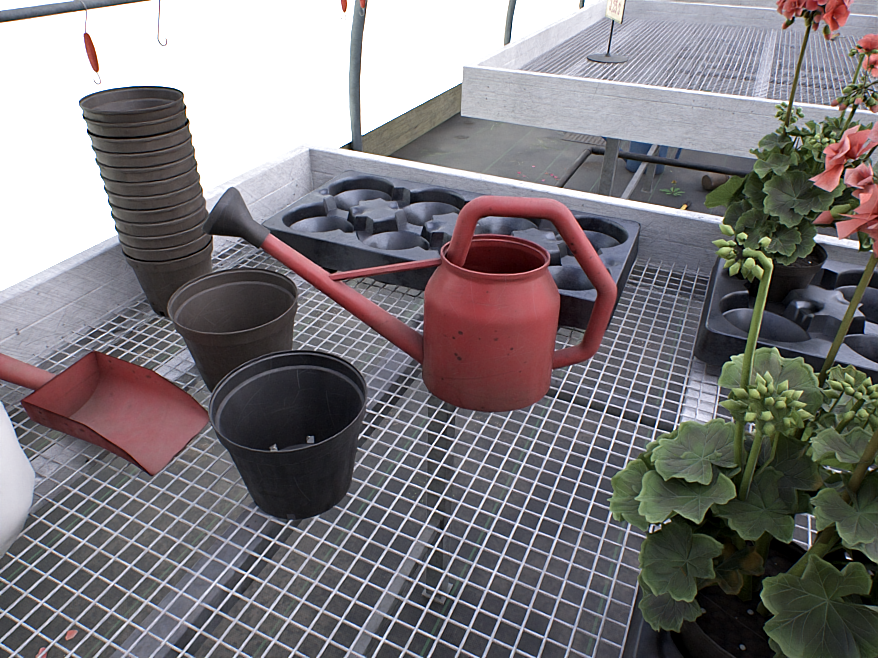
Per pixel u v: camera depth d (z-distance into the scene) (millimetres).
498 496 1615
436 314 675
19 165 1777
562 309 816
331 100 3078
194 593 570
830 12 674
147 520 1538
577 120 1769
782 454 383
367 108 3350
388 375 833
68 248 2003
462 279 650
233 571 589
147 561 1444
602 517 1564
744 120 1591
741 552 399
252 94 2553
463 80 1853
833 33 2841
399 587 1106
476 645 1292
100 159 740
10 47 1619
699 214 982
